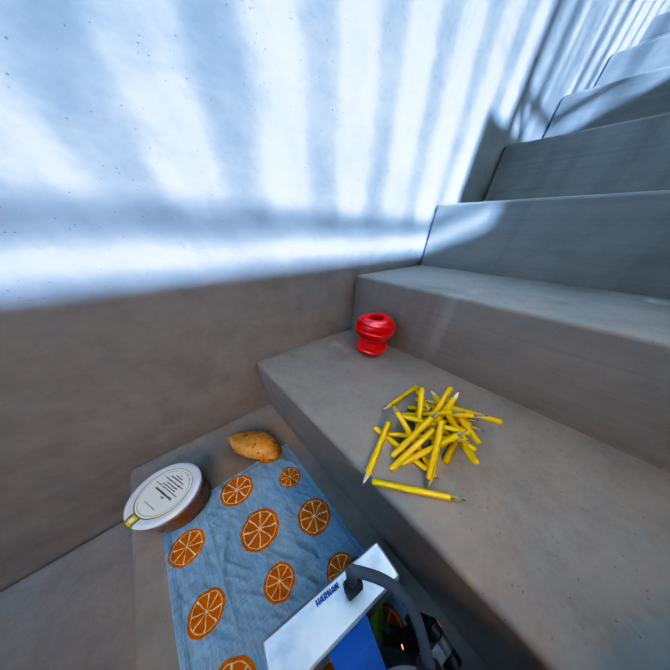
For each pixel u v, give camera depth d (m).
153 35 0.164
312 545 0.276
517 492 0.208
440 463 0.233
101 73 0.159
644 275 0.328
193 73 0.185
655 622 0.140
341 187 0.327
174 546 0.273
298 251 0.340
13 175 0.159
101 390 0.271
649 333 0.209
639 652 0.130
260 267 0.315
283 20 0.201
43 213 0.176
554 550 0.171
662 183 0.411
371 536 0.286
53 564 0.355
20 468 0.262
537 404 0.295
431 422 0.248
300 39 0.214
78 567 0.353
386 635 0.195
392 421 0.283
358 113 0.286
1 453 0.242
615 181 0.447
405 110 0.325
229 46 0.189
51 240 0.185
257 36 0.196
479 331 0.310
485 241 0.457
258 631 0.217
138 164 0.193
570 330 0.236
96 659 0.279
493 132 0.487
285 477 0.350
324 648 0.120
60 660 0.278
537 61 0.451
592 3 0.462
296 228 0.317
